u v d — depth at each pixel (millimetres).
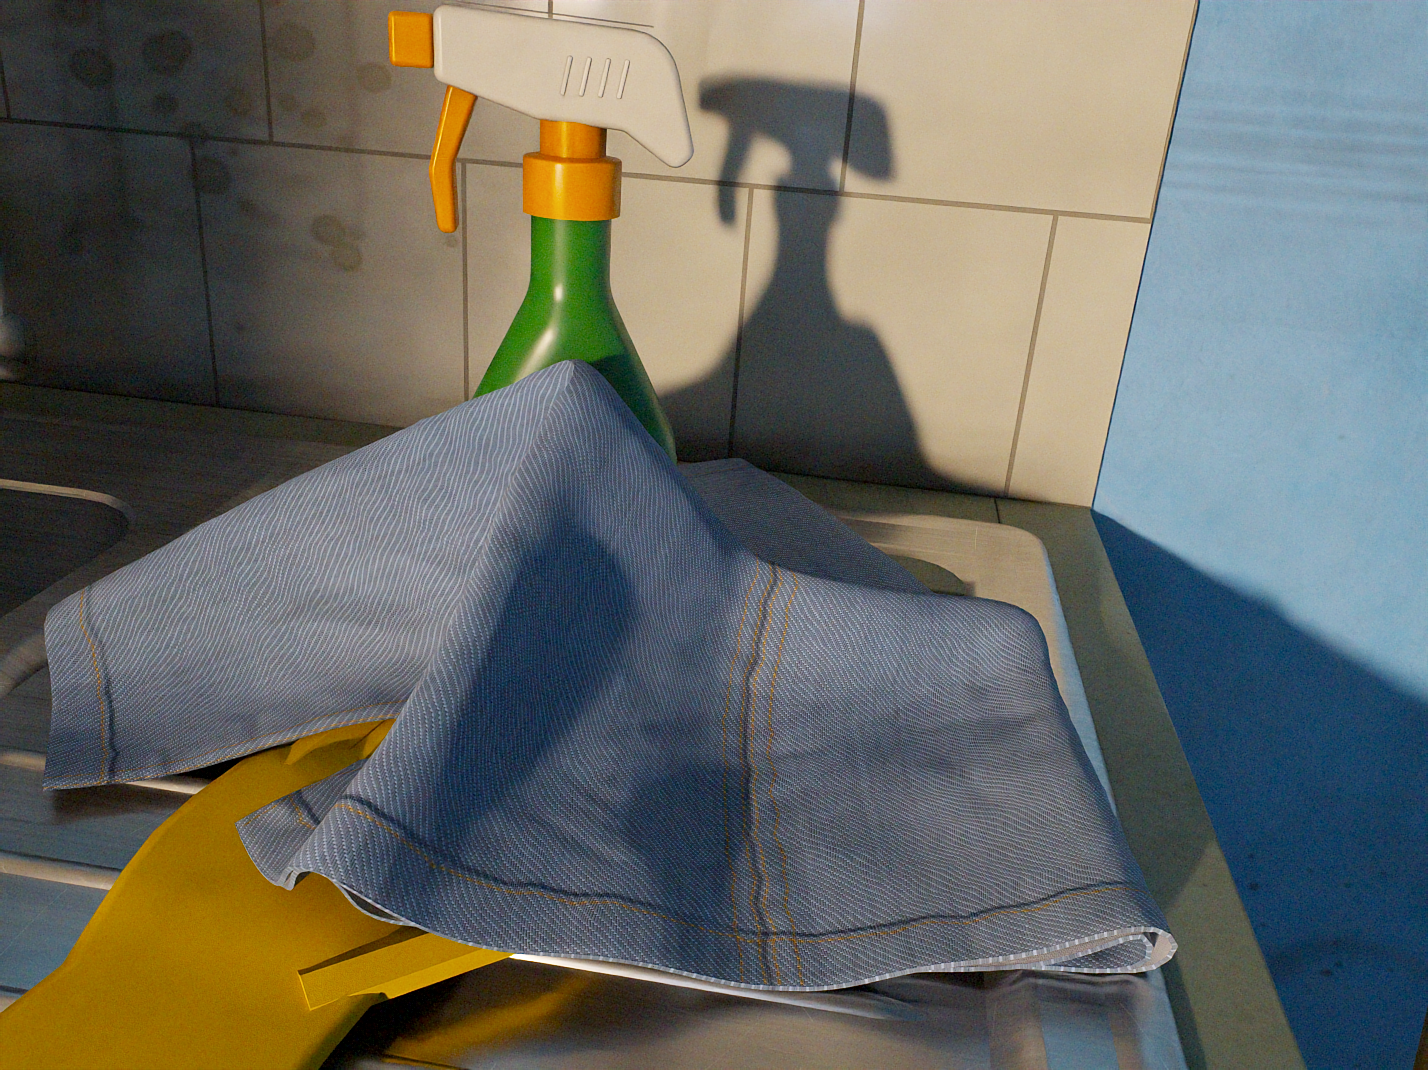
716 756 384
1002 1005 304
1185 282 589
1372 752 670
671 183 602
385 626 407
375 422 679
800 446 646
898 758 394
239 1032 267
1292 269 579
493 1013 293
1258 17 541
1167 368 607
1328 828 693
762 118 584
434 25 368
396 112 610
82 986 275
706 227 608
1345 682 657
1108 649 486
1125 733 427
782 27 566
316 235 642
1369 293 578
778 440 646
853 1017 300
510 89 376
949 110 569
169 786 366
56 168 650
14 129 645
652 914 309
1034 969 311
